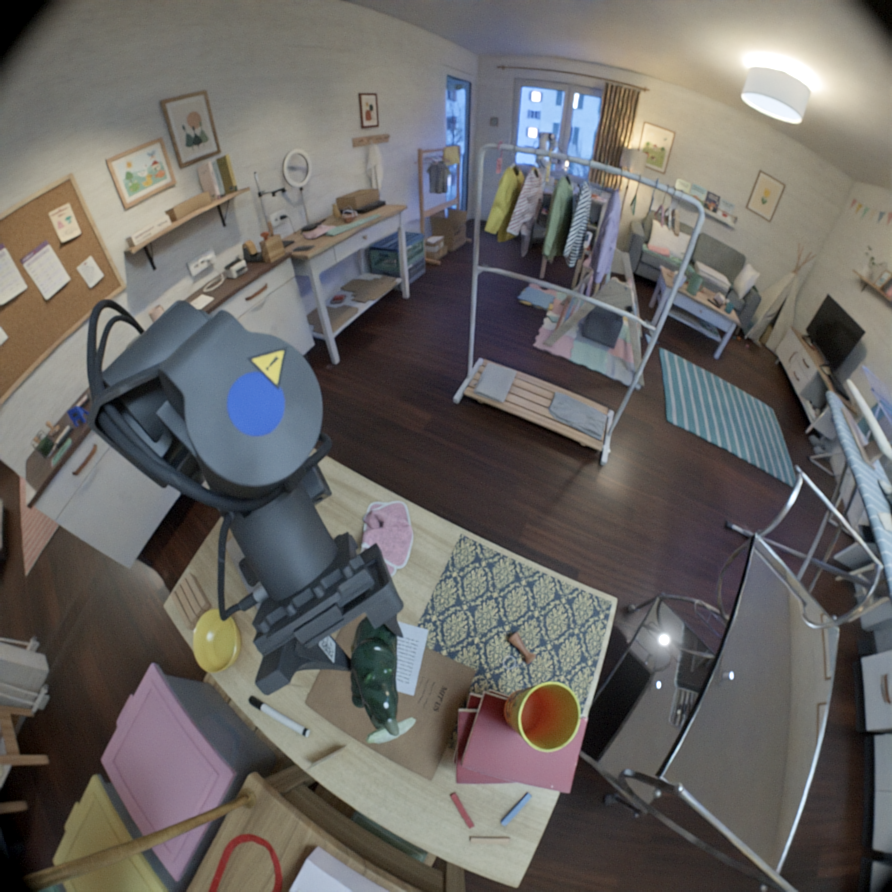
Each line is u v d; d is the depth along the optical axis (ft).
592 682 1.600
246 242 4.514
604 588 4.182
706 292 7.743
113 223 2.360
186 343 0.275
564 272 10.481
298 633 0.440
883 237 3.082
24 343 1.653
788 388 7.683
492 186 12.760
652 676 2.765
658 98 6.592
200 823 0.618
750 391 7.221
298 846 0.885
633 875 1.752
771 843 0.590
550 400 6.065
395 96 6.267
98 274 2.444
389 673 0.653
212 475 0.309
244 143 3.730
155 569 3.896
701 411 6.442
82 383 2.751
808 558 2.574
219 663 1.500
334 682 1.573
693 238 2.733
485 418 6.037
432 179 8.815
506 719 1.206
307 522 0.547
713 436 5.954
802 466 5.535
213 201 3.554
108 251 2.458
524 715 1.242
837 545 4.094
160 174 2.662
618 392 6.640
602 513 4.904
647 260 9.702
